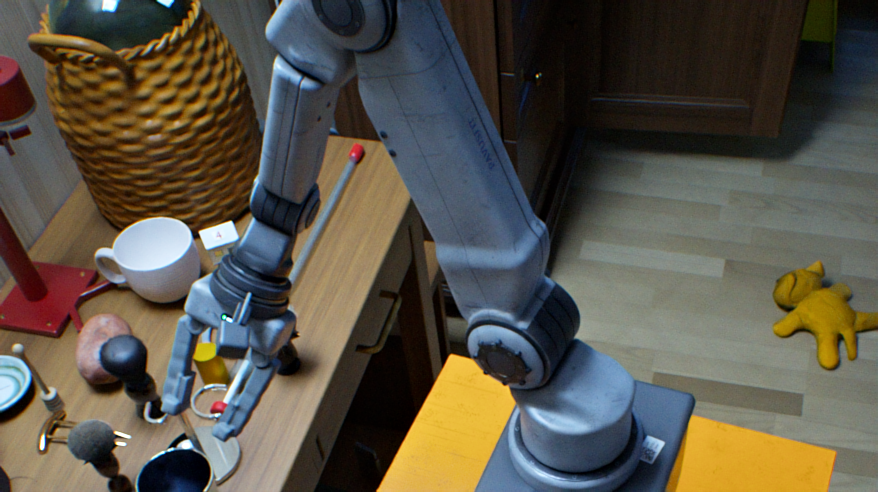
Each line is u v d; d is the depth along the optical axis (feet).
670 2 7.793
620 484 3.012
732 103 8.420
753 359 7.843
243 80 4.440
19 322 4.326
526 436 2.955
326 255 4.557
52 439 4.005
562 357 2.837
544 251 2.562
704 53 8.101
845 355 7.835
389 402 6.966
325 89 2.361
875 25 10.357
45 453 3.966
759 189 8.974
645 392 3.231
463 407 4.133
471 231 2.463
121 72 4.017
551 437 2.843
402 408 6.988
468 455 3.993
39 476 3.903
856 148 9.251
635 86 8.425
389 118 2.295
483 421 4.088
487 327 2.666
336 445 6.872
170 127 4.175
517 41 6.344
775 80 8.169
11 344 4.308
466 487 3.906
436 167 2.348
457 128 2.249
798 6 7.645
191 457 3.508
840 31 10.317
